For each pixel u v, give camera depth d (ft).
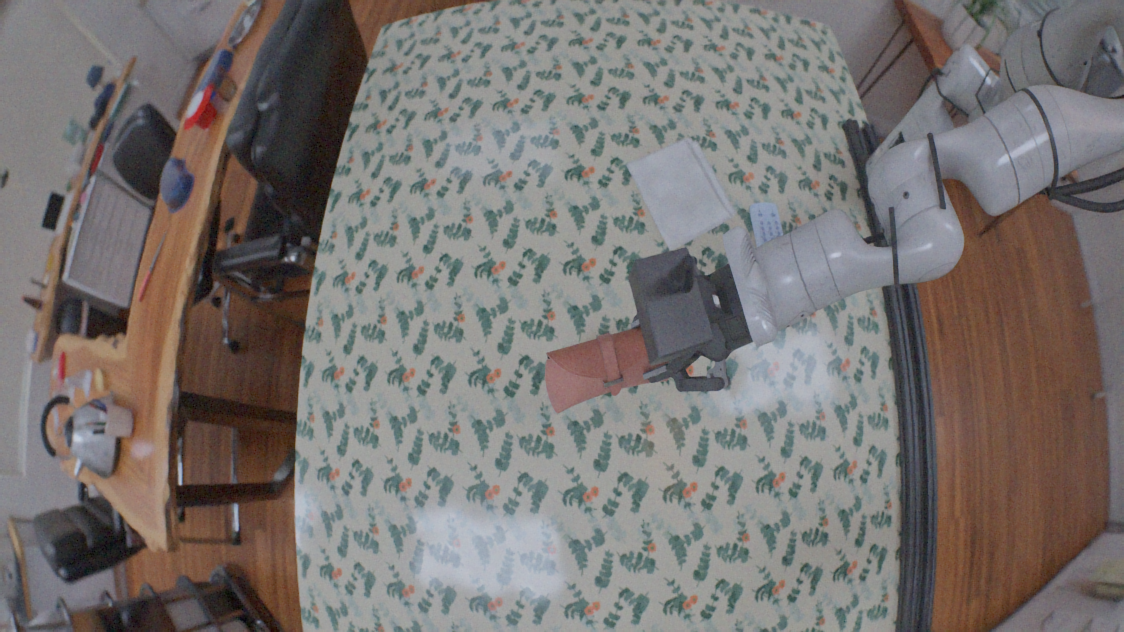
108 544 1.652
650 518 1.819
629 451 1.889
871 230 2.129
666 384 1.956
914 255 0.742
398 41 2.533
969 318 4.519
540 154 2.244
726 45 2.465
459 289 2.069
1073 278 4.731
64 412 1.734
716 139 2.269
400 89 2.406
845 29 3.604
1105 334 4.128
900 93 4.272
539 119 2.303
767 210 2.084
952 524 3.860
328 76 2.218
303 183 2.152
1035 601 2.976
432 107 2.352
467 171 2.228
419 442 1.897
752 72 2.409
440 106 2.351
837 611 1.670
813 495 1.820
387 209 2.187
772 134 2.288
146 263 2.105
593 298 2.052
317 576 1.717
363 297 2.067
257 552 3.850
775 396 1.936
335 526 1.787
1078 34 0.334
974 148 0.589
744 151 2.252
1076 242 4.970
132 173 2.422
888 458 1.844
